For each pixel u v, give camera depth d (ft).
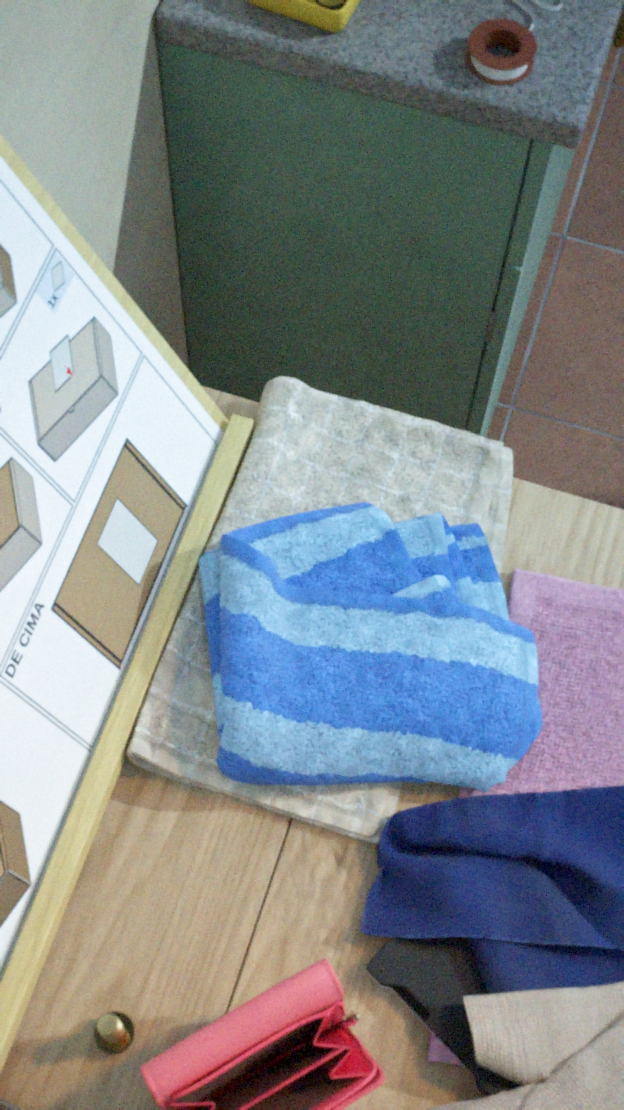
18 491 2.330
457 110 3.582
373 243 4.170
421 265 4.187
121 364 2.539
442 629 2.549
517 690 2.539
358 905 2.481
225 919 2.465
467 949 2.401
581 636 2.699
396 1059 2.370
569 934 2.389
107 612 2.537
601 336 6.392
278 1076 2.214
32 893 2.402
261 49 3.616
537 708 2.584
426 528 2.685
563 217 6.686
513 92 3.540
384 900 2.462
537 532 2.812
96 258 2.472
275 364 4.914
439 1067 2.366
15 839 2.361
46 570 2.396
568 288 6.505
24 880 2.384
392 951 2.399
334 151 3.879
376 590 2.621
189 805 2.553
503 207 3.858
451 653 2.523
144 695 2.548
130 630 2.595
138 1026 2.384
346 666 2.504
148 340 2.602
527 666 2.582
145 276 4.269
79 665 2.479
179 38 3.675
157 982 2.416
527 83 3.554
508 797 2.540
